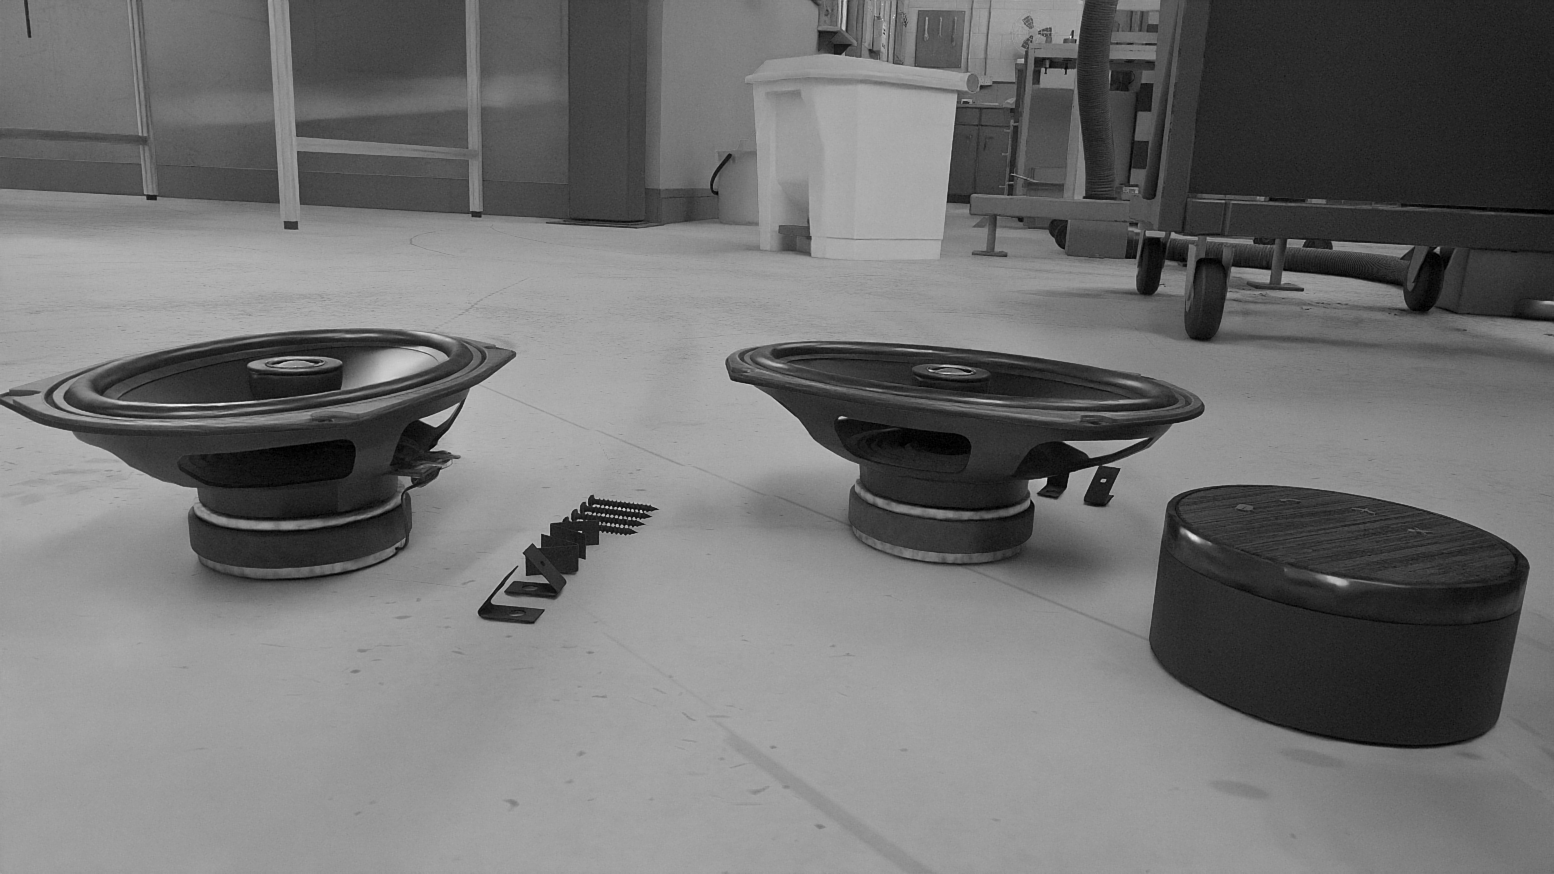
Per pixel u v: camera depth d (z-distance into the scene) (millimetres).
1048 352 1198
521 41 3676
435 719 352
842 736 353
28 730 334
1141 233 1889
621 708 364
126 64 3993
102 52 4002
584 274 1842
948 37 10479
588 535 515
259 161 3967
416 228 2883
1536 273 1795
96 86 4037
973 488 507
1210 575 384
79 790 305
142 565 471
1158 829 309
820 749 344
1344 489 682
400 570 478
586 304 1438
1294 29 1316
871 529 525
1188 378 1069
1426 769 348
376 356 559
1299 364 1192
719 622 438
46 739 330
